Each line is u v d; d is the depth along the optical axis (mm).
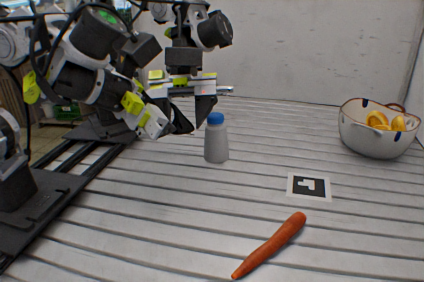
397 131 585
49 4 2399
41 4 2363
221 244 445
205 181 589
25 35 282
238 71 1005
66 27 282
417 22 750
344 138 694
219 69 1020
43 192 495
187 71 521
